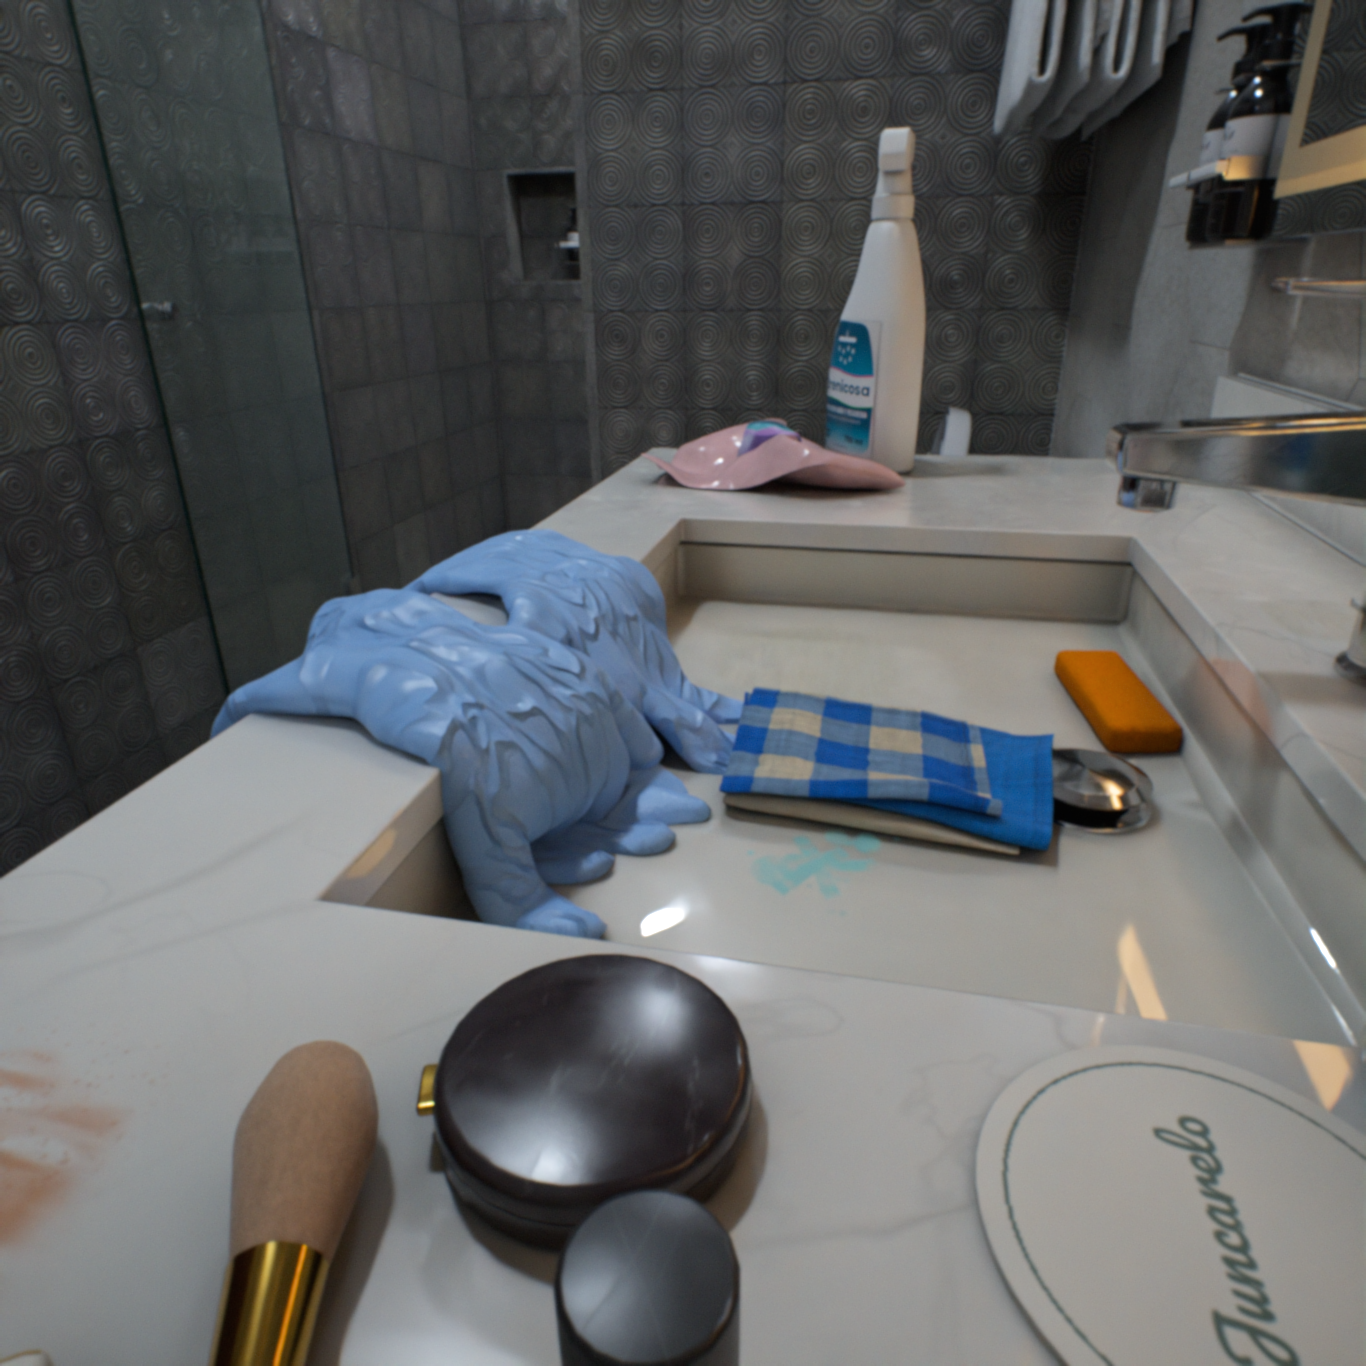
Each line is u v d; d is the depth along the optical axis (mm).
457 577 531
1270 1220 174
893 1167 187
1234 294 895
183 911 267
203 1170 189
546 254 3170
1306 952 345
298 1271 151
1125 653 622
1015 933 364
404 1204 181
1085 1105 198
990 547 668
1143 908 379
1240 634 463
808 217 1803
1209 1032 220
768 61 1717
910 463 849
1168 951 353
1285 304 773
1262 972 341
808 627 675
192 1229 177
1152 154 1250
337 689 376
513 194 3072
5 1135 197
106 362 1685
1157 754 504
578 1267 94
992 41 1631
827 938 361
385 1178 187
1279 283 364
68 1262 171
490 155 2991
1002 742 506
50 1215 180
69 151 1579
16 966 246
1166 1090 202
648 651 522
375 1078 210
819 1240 173
